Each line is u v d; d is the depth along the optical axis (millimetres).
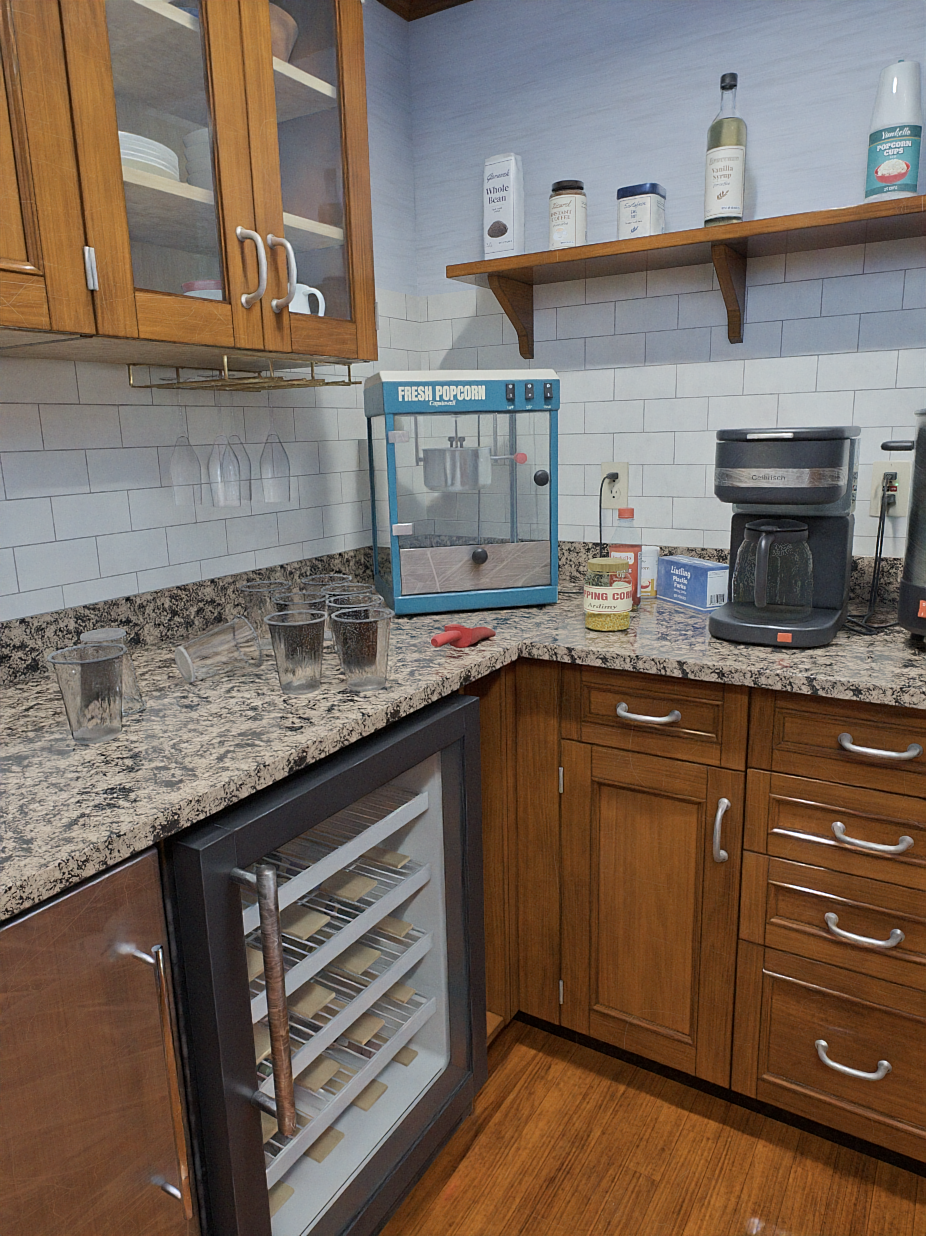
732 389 1849
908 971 1321
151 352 1298
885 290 1661
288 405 1844
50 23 990
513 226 1887
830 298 1714
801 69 1670
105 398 1462
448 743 1322
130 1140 914
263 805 1004
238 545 1757
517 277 1932
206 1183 1045
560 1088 1673
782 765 1361
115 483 1494
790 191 1722
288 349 1371
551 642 1518
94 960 854
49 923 807
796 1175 1466
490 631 1546
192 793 912
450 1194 1447
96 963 856
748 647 1449
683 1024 1562
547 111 1952
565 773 1580
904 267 1637
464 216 2114
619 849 1560
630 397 1973
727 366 1845
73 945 832
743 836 1433
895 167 1484
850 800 1316
